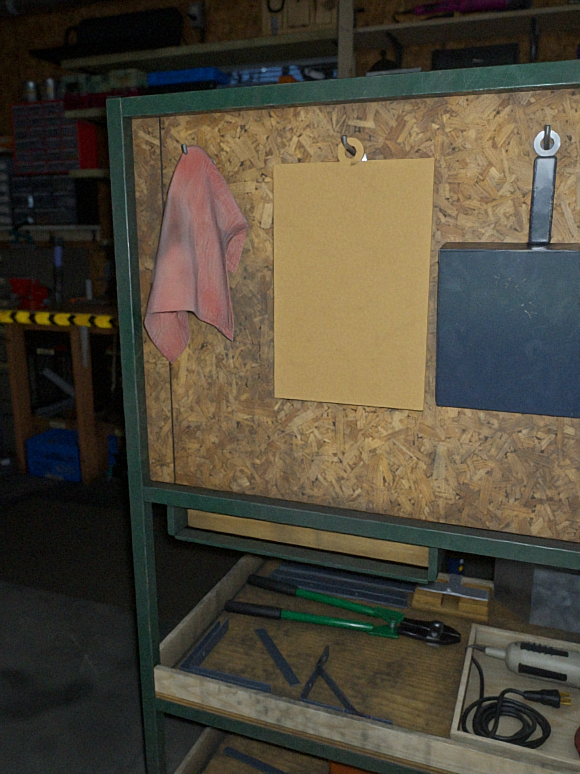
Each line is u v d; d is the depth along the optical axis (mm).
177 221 837
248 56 3181
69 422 3378
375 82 779
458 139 784
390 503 915
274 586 1411
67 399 3640
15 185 3814
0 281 3502
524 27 2783
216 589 1348
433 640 1230
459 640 1233
